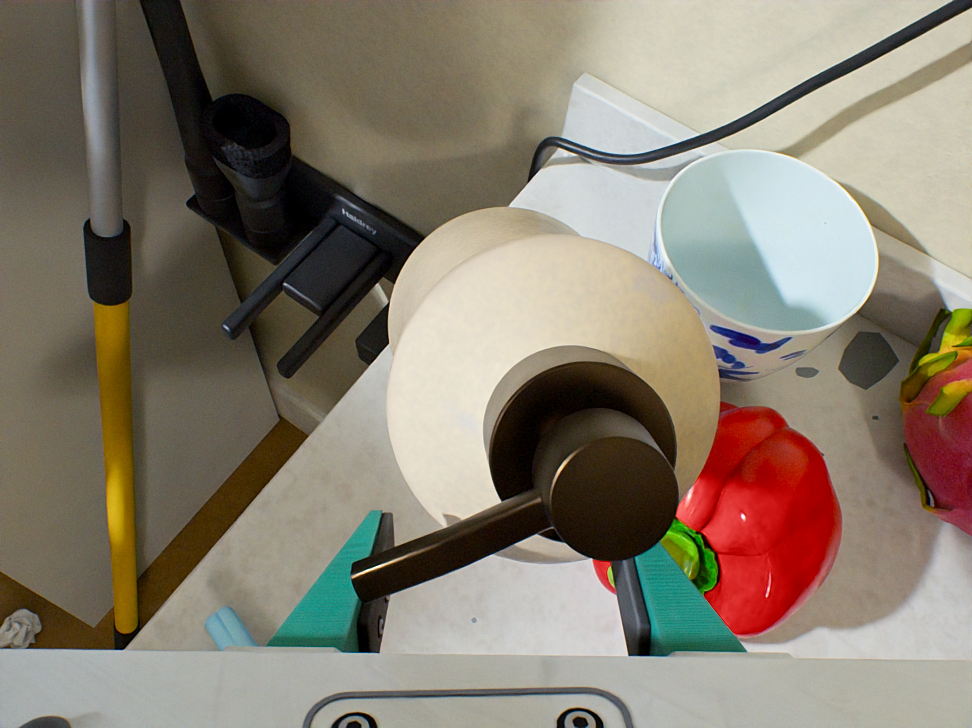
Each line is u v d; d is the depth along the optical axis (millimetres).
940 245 385
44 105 592
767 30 359
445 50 488
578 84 427
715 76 392
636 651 133
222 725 88
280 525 365
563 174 458
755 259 407
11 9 531
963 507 338
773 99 349
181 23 554
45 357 738
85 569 1004
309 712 89
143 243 765
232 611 334
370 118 583
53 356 746
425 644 345
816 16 342
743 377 370
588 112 435
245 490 1202
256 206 657
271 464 1221
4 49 542
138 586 1136
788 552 292
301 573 356
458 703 90
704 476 298
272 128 617
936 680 91
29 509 842
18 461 785
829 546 309
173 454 1033
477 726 87
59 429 811
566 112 466
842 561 368
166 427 982
